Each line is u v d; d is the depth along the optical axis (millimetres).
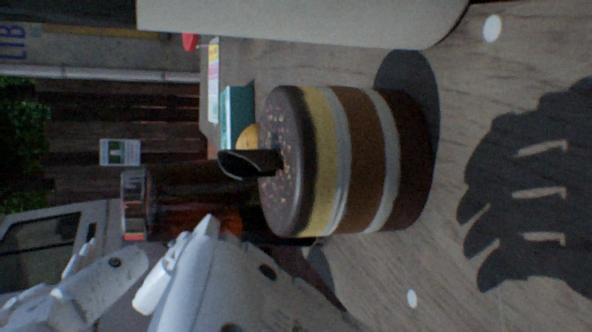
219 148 885
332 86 283
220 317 102
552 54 193
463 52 243
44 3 194
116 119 5617
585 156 179
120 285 151
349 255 371
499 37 220
